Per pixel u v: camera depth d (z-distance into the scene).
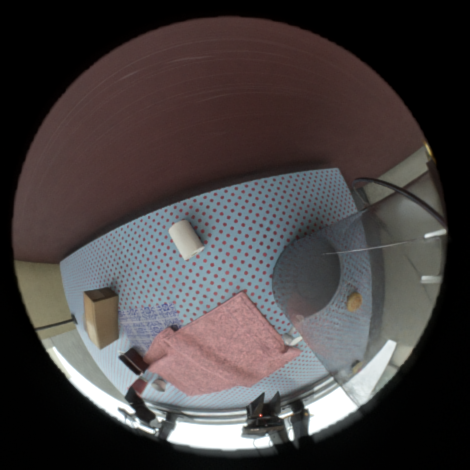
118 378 0.231
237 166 0.370
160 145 0.205
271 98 0.154
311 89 0.119
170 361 0.282
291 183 0.379
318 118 0.202
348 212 0.366
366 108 0.110
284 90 0.133
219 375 0.264
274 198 0.371
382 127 0.150
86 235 0.359
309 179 0.383
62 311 0.280
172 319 0.318
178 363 0.284
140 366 0.236
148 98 0.100
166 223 0.361
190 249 0.293
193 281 0.337
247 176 0.446
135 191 0.304
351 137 0.263
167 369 0.276
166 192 0.378
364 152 0.359
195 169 0.325
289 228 0.358
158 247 0.351
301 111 0.185
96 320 0.202
